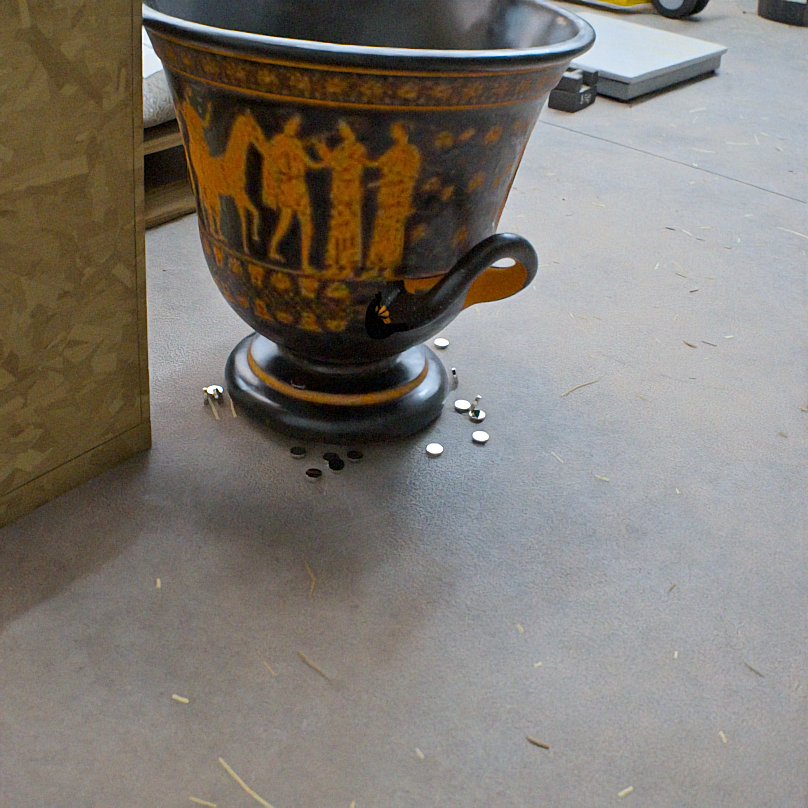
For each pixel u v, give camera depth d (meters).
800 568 1.205
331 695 0.998
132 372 1.257
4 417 1.122
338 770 0.923
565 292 1.795
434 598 1.125
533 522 1.249
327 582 1.135
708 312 1.774
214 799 0.885
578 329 1.681
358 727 0.967
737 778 0.937
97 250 1.157
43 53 1.018
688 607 1.137
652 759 0.954
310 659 1.036
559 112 2.744
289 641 1.055
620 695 1.021
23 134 1.031
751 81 3.295
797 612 1.139
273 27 1.444
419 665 1.040
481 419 1.427
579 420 1.449
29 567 1.114
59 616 1.056
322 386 1.350
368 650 1.053
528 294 1.777
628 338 1.668
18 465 1.158
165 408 1.401
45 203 1.080
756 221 2.177
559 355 1.603
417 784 0.916
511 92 1.119
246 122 1.118
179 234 1.891
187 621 1.067
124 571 1.123
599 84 2.899
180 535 1.182
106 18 1.065
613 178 2.324
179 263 1.786
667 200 2.233
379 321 1.232
